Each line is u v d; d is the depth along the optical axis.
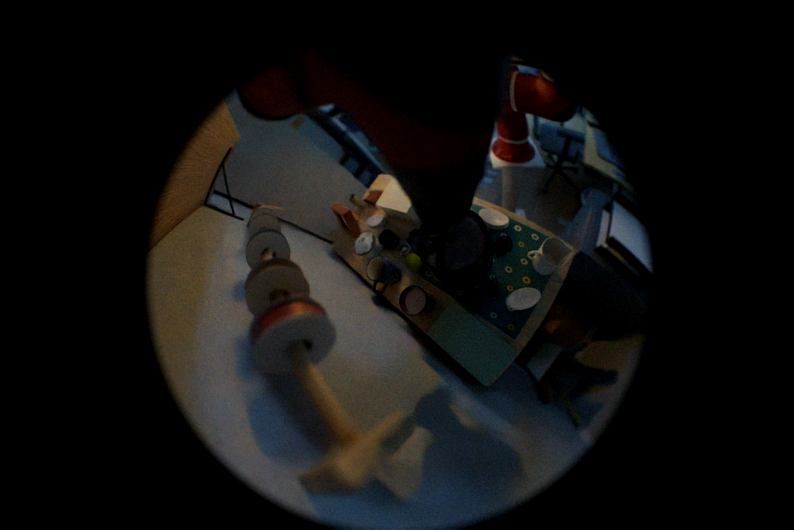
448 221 0.162
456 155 0.067
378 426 0.065
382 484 0.071
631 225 0.184
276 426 0.075
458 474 0.098
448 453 0.128
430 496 0.067
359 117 0.053
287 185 0.567
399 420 0.075
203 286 0.116
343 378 0.175
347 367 0.197
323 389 0.083
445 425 0.177
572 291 0.641
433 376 0.297
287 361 0.103
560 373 0.675
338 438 0.062
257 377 0.101
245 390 0.081
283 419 0.085
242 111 0.213
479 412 0.241
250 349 0.118
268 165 0.448
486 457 0.131
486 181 1.299
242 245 0.258
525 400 0.401
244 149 0.329
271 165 0.458
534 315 0.321
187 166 0.070
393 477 0.081
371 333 0.322
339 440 0.061
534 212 1.040
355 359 0.222
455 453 0.130
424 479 0.086
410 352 0.342
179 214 0.108
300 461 0.061
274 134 0.378
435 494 0.069
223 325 0.110
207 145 0.092
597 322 0.574
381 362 0.252
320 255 0.591
